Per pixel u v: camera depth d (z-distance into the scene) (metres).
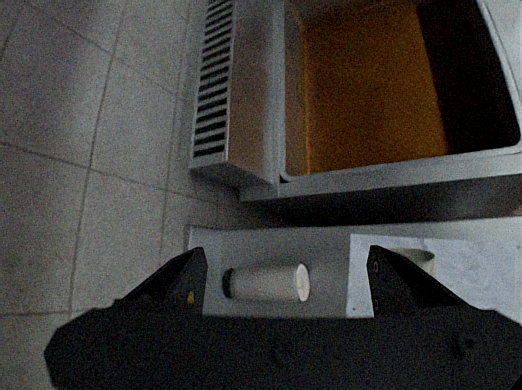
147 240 0.471
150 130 0.502
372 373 0.050
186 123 0.585
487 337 0.052
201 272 0.131
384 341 0.055
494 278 0.350
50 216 0.343
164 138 0.529
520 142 0.366
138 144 0.477
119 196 0.435
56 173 0.356
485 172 0.386
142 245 0.462
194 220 0.574
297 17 0.738
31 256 0.317
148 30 0.518
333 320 0.061
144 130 0.491
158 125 0.520
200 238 0.554
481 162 0.392
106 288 0.398
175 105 0.563
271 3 0.686
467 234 0.382
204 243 0.563
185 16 0.616
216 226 0.632
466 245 0.379
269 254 0.545
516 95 0.379
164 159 0.523
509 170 0.368
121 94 0.456
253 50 0.569
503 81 0.404
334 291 0.466
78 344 0.060
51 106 0.356
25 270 0.309
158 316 0.065
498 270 0.350
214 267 0.581
